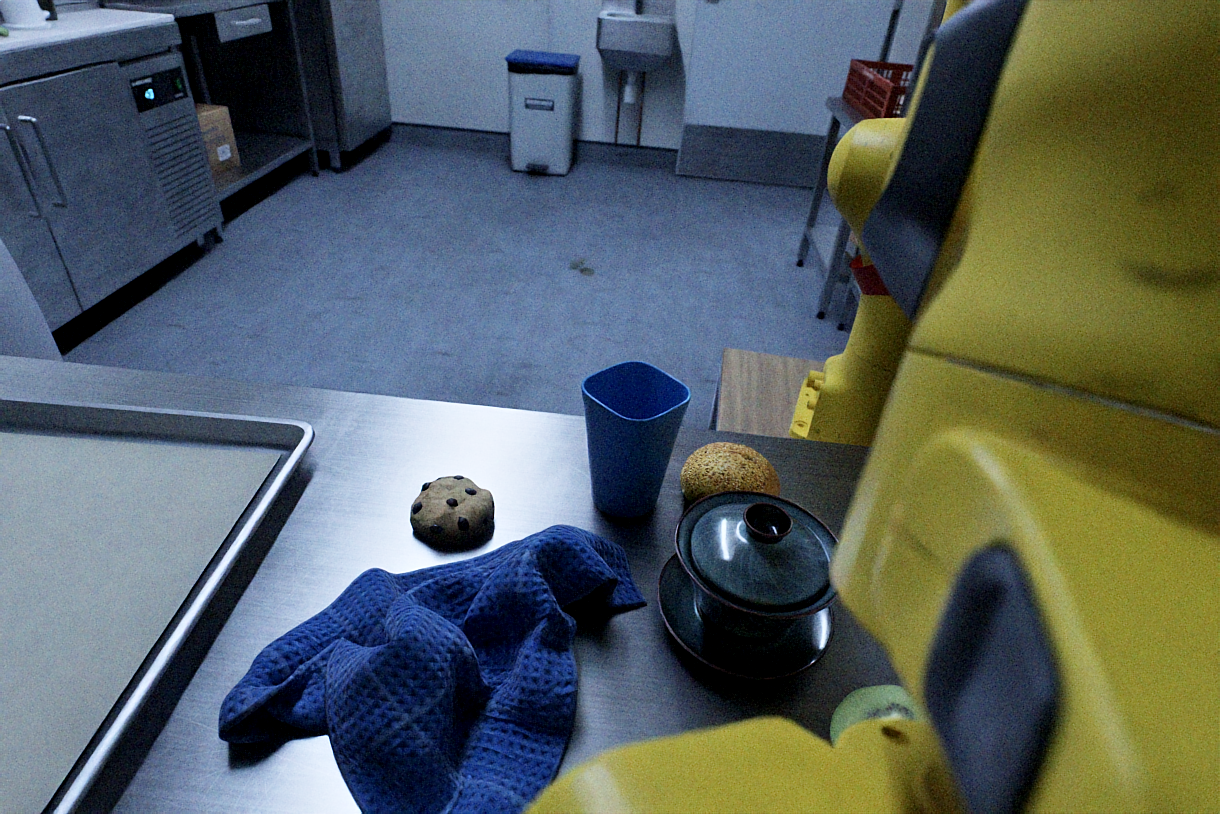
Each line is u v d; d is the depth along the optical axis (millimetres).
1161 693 55
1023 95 105
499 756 352
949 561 91
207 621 407
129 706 338
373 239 3189
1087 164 94
